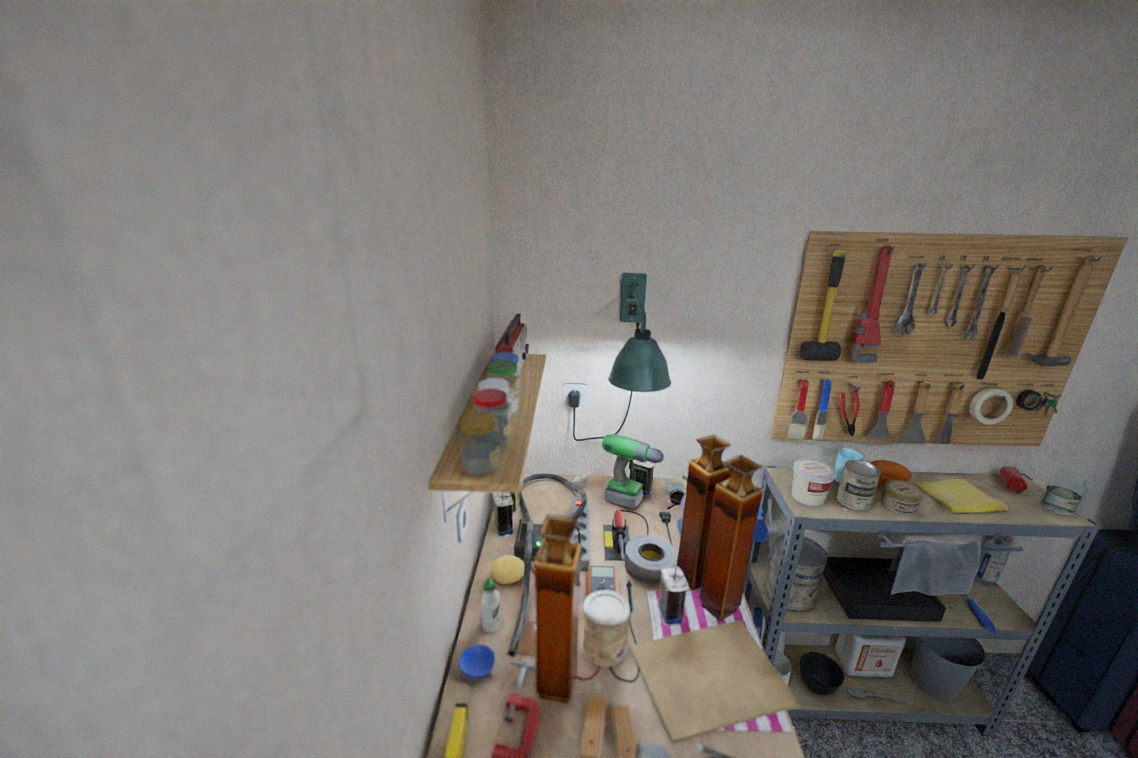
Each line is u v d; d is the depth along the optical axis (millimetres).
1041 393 1647
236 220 411
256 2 429
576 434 1786
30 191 258
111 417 306
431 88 920
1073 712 1879
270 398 463
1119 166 1416
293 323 497
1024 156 1413
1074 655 1880
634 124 1410
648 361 1280
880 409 1635
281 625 489
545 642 973
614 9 1310
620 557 1415
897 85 1357
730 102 1383
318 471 552
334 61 564
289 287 488
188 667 372
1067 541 1901
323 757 579
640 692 1058
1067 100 1359
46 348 267
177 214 351
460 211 1159
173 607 357
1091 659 1818
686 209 1491
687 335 1637
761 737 978
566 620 940
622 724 978
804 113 1388
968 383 1641
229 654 416
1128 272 1524
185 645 369
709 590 1218
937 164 1427
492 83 1382
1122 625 1718
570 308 1614
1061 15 1289
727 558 1148
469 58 1210
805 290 1542
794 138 1412
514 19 1325
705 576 1220
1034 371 1620
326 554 574
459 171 1141
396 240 766
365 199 653
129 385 317
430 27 905
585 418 1761
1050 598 1627
